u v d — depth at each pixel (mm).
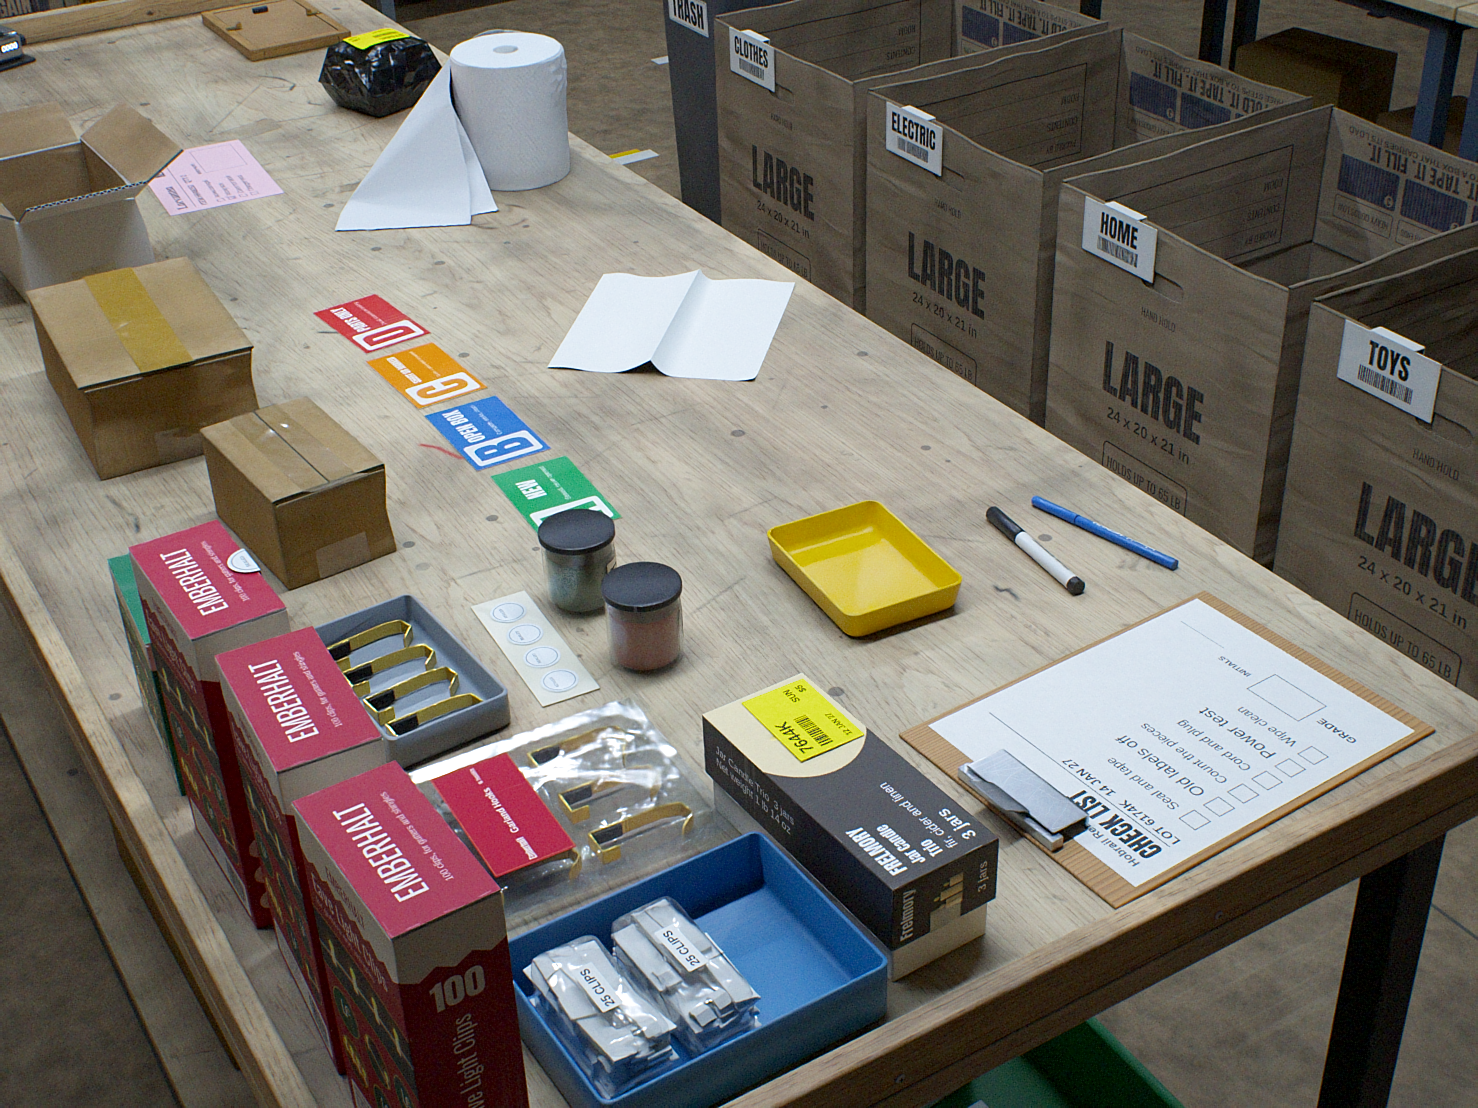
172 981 2084
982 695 1443
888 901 1162
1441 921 2437
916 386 1875
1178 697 1433
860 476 1731
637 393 1881
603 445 1794
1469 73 5118
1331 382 2752
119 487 1756
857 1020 1159
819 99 3707
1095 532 1631
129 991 2090
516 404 1869
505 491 1726
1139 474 3200
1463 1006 2314
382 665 1491
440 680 1478
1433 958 2383
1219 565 1589
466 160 2327
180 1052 1996
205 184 2388
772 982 1199
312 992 1155
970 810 1337
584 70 5378
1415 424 2639
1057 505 1660
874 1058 1097
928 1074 1134
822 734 1282
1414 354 2597
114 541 1676
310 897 1076
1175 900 1197
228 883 1297
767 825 1273
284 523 1568
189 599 1169
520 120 2290
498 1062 996
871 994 1155
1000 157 3268
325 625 1504
